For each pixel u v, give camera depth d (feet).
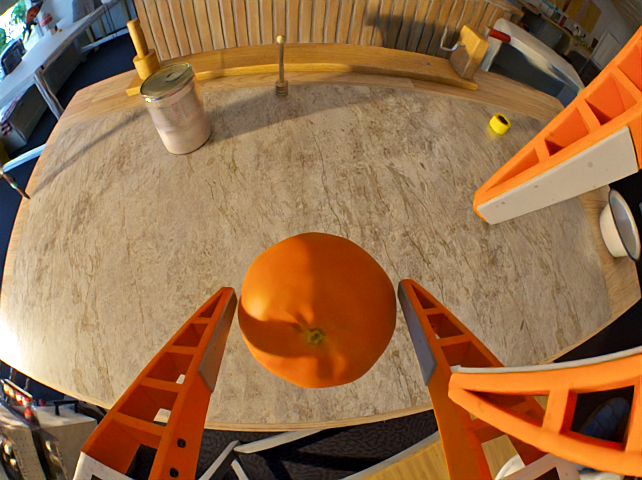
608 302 0.984
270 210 1.042
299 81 1.381
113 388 0.707
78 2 2.329
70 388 0.655
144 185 1.050
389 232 1.043
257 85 1.350
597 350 3.466
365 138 1.227
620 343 3.497
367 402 0.794
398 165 1.178
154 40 3.725
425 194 1.129
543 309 0.954
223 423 0.729
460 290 0.970
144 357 0.779
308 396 0.792
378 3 3.701
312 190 1.090
